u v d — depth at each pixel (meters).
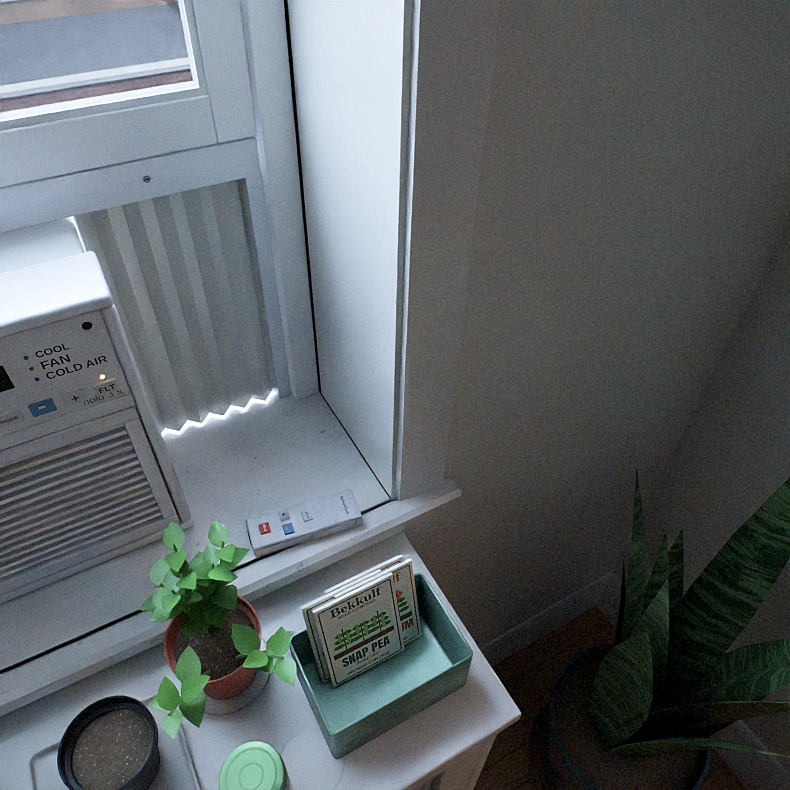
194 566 0.554
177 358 0.741
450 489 0.754
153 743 0.527
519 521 0.974
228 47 0.545
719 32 0.527
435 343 0.585
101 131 0.538
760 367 0.904
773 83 0.605
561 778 1.109
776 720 1.104
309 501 0.716
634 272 0.694
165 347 0.733
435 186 0.471
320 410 0.844
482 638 1.257
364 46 0.443
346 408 0.783
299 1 0.513
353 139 0.510
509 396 0.729
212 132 0.585
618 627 0.887
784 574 0.986
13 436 0.523
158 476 0.635
